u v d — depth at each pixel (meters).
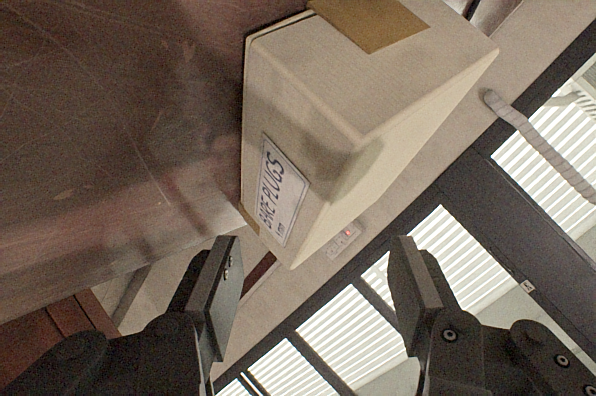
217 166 0.191
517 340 0.071
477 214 1.237
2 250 0.111
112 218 0.148
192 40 0.108
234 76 0.141
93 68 0.087
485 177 1.206
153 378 0.057
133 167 0.134
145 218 0.171
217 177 0.202
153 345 0.064
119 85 0.099
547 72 1.071
